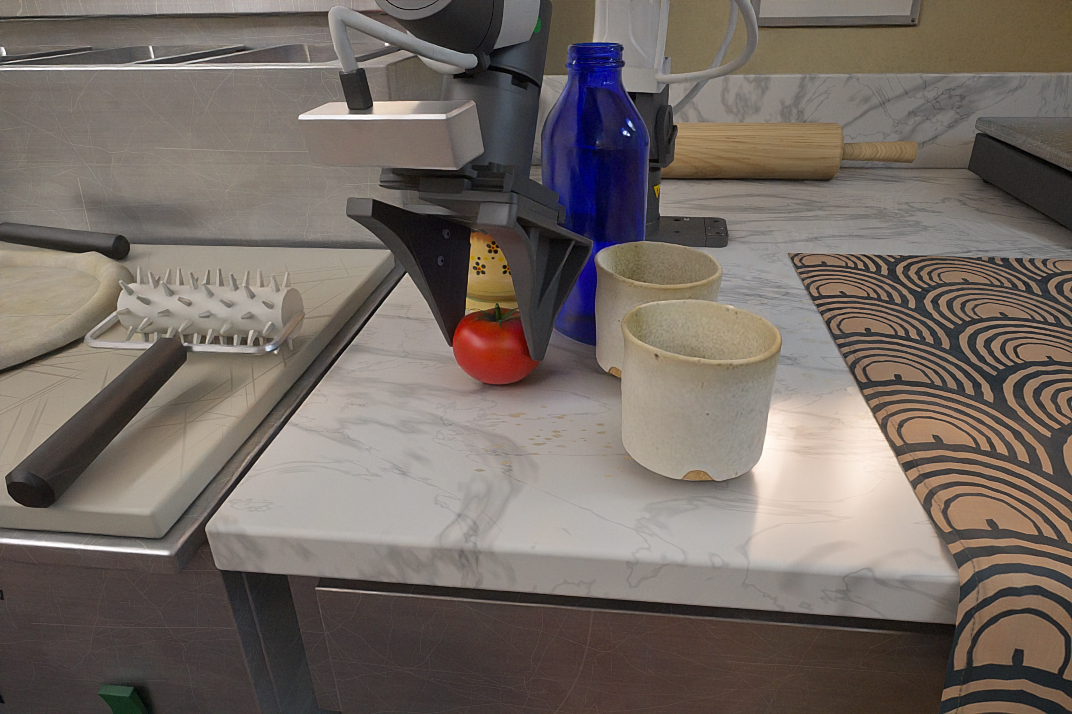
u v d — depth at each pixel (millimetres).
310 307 602
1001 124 861
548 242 435
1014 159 826
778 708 387
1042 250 692
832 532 347
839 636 359
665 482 384
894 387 465
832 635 359
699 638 371
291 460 408
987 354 503
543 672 395
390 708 425
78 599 441
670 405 348
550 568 345
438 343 537
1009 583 317
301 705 532
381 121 337
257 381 491
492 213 367
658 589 343
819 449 408
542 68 420
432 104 340
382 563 356
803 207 835
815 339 532
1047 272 639
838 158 907
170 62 852
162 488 387
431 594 381
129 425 444
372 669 411
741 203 855
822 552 335
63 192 759
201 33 1014
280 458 410
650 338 399
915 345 517
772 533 347
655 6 637
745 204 851
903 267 655
